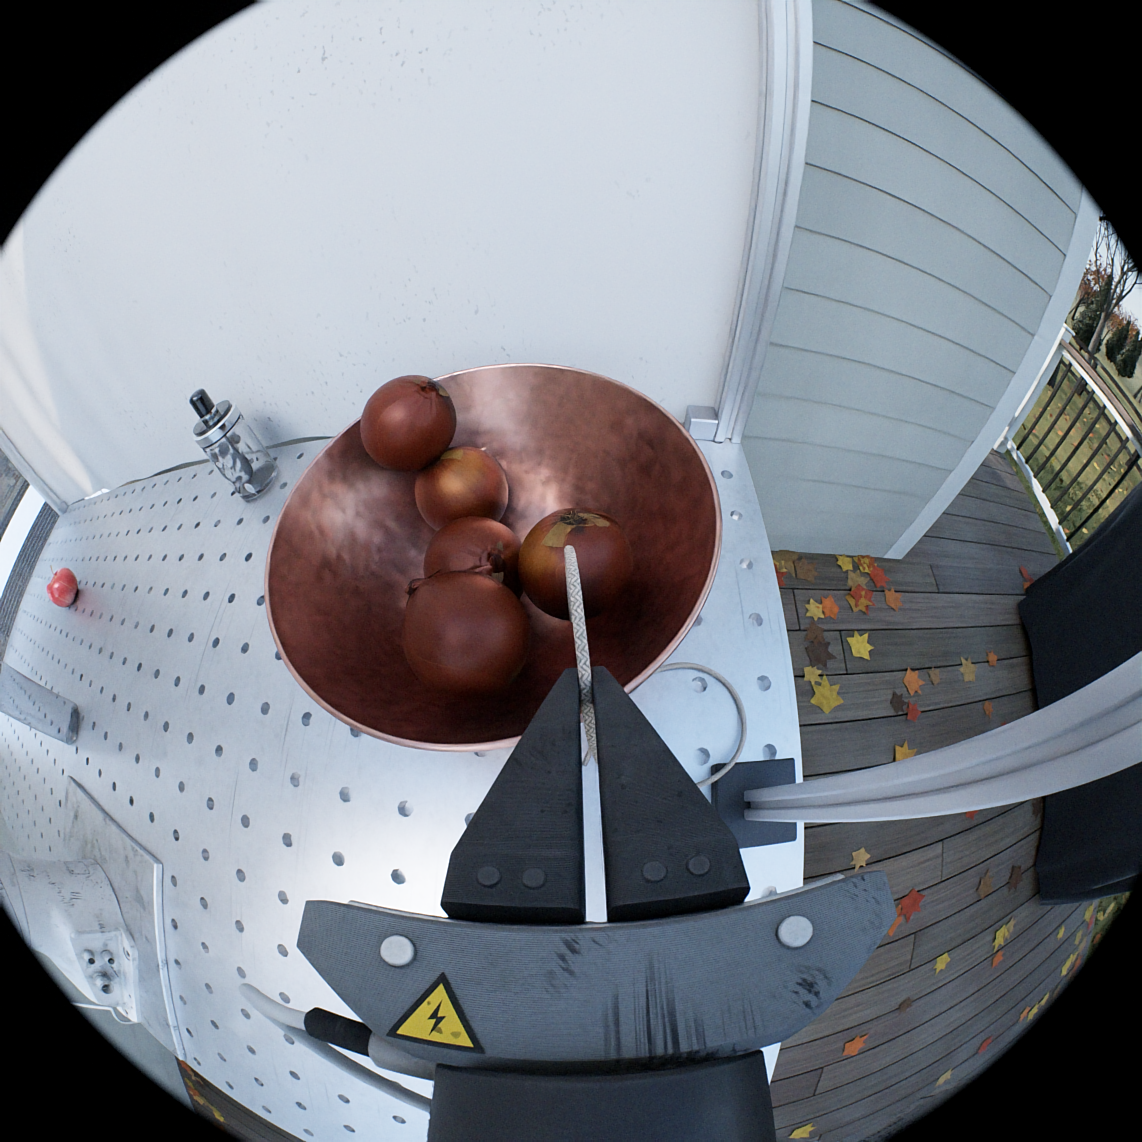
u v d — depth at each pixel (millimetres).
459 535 265
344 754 270
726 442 409
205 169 140
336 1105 89
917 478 884
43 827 164
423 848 235
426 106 155
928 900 618
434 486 291
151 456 477
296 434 472
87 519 497
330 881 218
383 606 307
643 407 289
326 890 214
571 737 102
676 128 170
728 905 58
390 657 273
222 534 401
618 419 309
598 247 276
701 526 239
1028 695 853
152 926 150
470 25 90
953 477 836
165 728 279
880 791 105
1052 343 362
